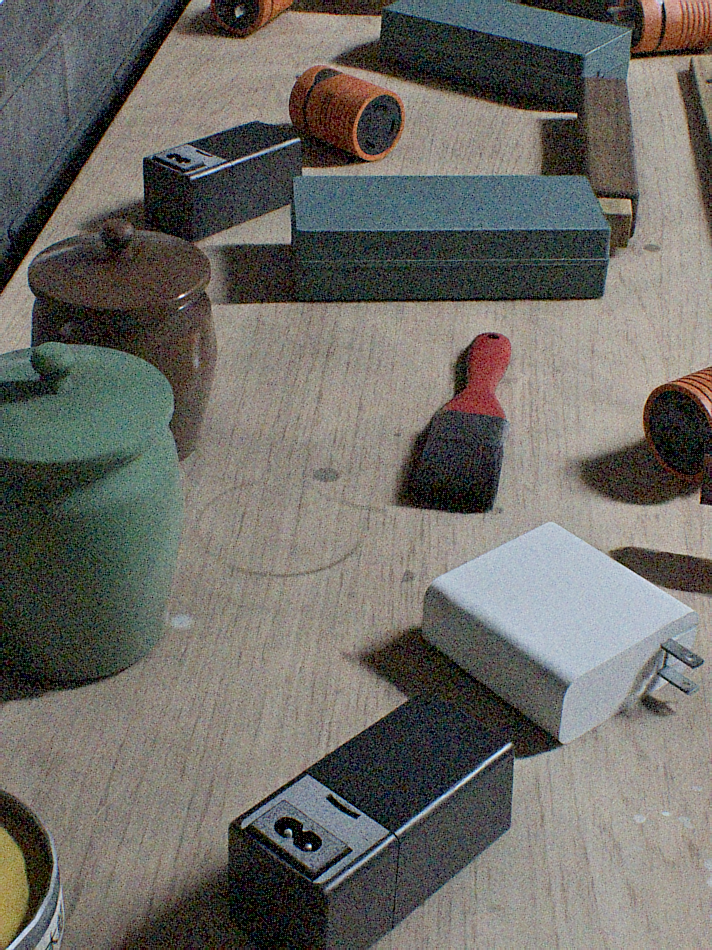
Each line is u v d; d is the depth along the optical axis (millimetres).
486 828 531
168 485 582
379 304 876
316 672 615
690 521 707
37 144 1052
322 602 652
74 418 558
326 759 514
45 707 595
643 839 546
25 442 548
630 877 531
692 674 619
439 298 881
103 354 601
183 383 701
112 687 605
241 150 946
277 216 971
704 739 589
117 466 558
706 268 924
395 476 732
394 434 763
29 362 590
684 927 514
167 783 563
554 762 576
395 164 1044
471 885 527
